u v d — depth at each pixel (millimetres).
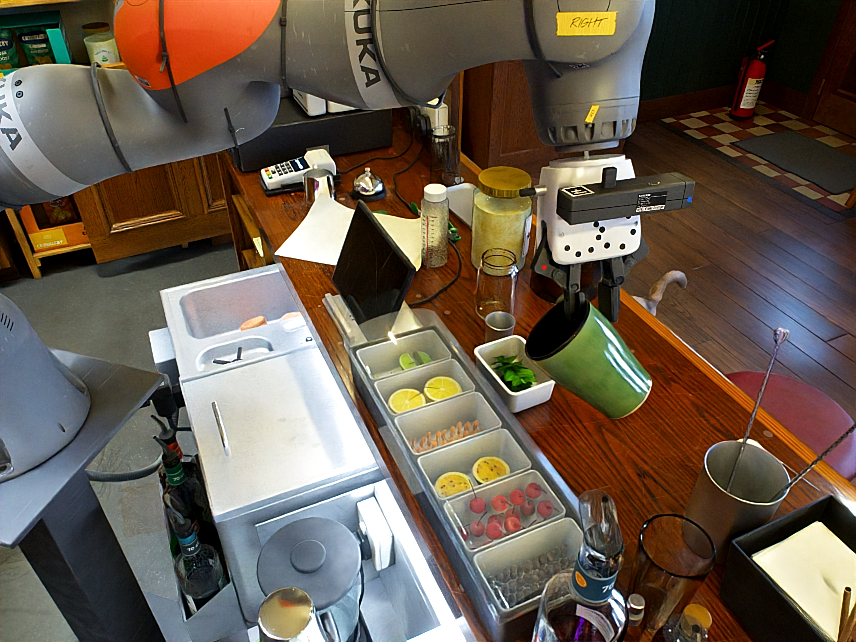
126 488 2189
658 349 1162
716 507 788
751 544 769
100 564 1207
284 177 1593
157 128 742
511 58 593
